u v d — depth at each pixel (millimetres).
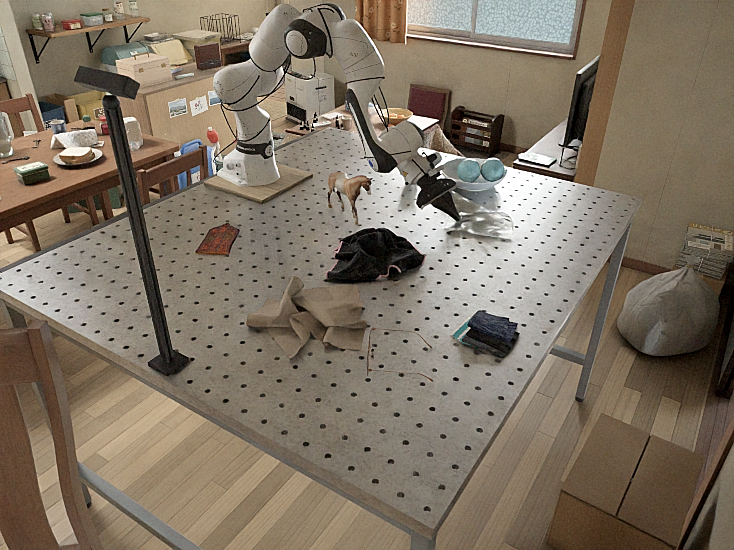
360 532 1950
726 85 2740
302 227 1801
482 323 1370
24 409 2400
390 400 1183
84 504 1363
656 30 2792
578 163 3272
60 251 1664
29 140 3011
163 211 1882
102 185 2735
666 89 2880
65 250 1669
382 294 1500
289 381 1227
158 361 1257
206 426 2333
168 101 3860
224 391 1200
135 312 1424
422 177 1818
